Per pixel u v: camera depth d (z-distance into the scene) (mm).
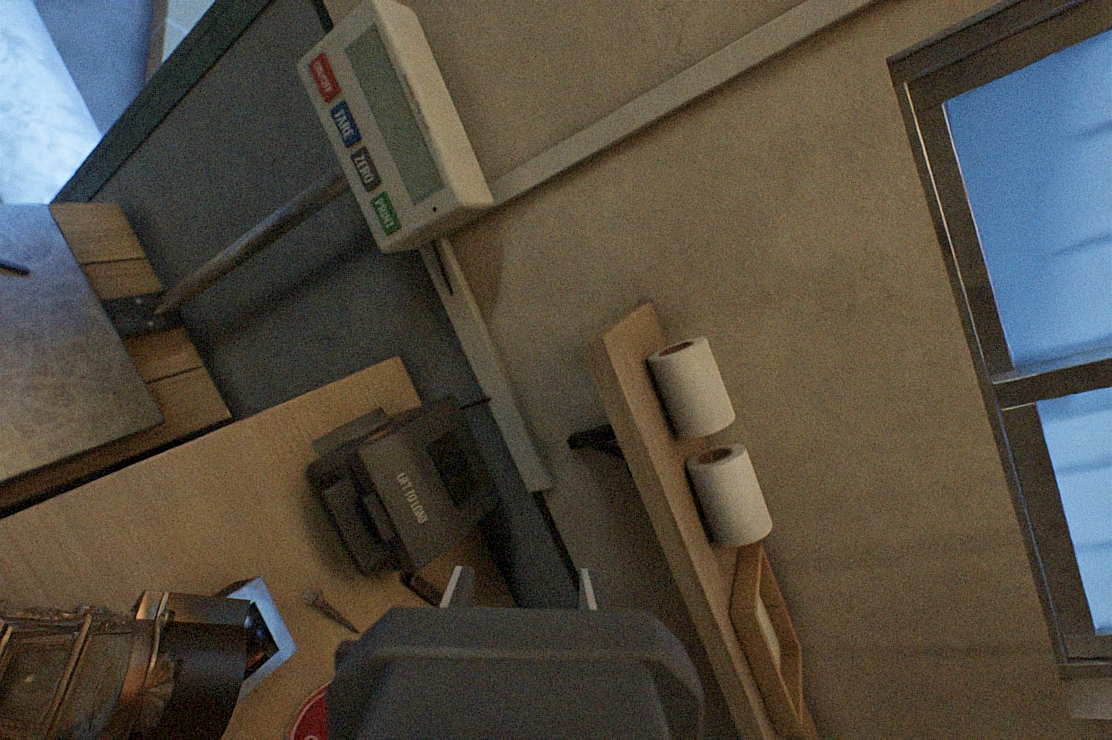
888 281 556
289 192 838
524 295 731
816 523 671
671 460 555
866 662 705
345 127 617
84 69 1359
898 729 718
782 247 585
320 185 701
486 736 130
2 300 749
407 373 861
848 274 568
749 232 593
